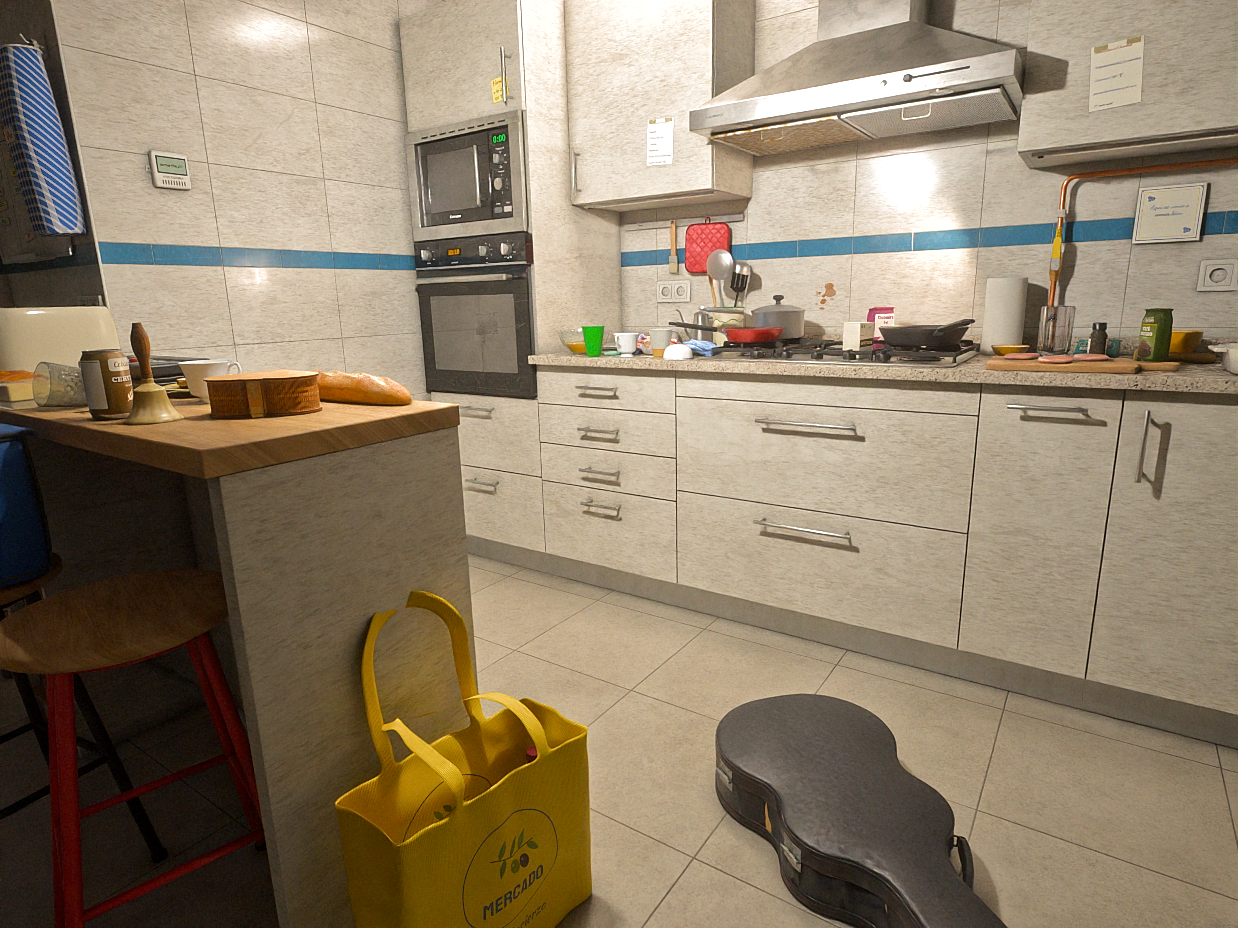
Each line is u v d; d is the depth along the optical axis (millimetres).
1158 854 1395
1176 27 1641
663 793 1600
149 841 1423
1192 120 1658
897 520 1986
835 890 1253
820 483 2092
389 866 1018
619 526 2555
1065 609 1791
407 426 1181
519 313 2591
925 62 1817
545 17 2470
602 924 1269
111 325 1850
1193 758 1674
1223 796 1548
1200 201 1911
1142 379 1576
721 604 2452
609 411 2477
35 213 1917
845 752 1494
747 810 1479
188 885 1377
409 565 1222
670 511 2416
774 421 2088
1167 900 1290
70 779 990
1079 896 1303
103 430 1082
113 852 1466
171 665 1925
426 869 1020
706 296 2810
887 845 1244
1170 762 1662
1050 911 1273
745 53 2455
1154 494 1638
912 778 1426
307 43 2407
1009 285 2094
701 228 2724
